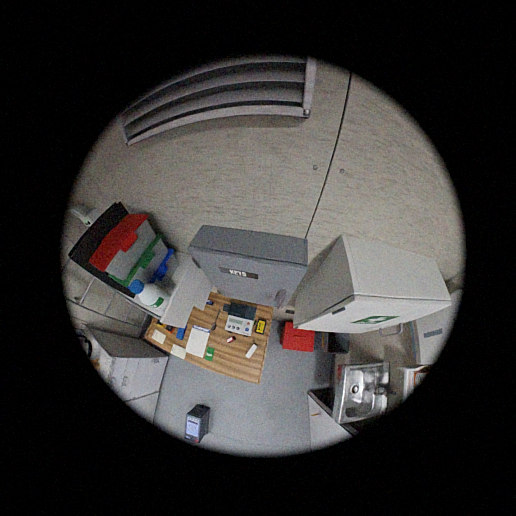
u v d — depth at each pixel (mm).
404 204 192
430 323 308
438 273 225
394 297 203
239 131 173
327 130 147
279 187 250
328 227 303
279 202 279
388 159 145
